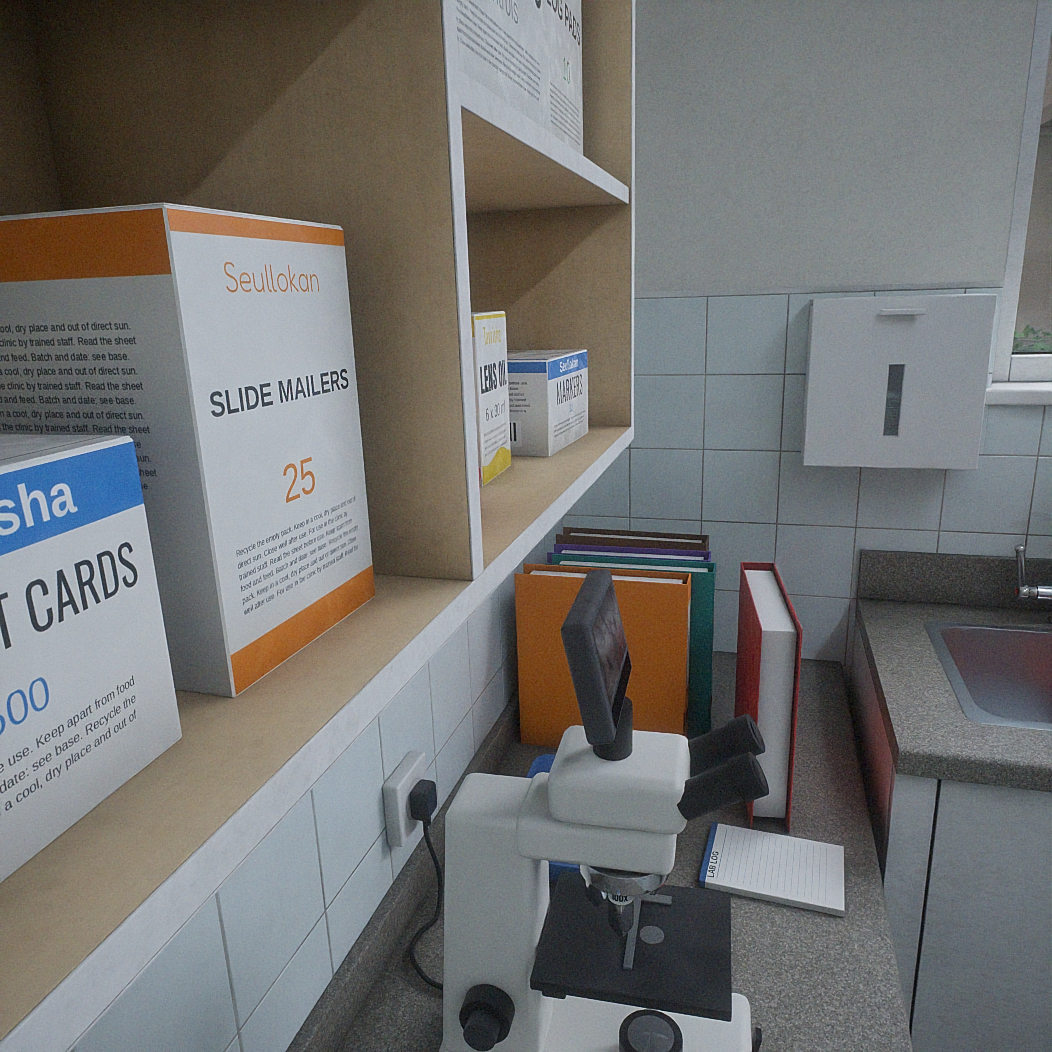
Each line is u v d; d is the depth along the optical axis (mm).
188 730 326
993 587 1575
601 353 1018
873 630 1497
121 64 461
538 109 666
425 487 479
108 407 328
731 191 1533
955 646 1508
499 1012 729
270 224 356
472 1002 733
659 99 1525
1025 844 1123
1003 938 1169
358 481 439
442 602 454
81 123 477
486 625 1331
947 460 1438
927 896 1185
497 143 557
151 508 336
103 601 275
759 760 1175
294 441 379
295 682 364
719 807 640
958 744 1118
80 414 333
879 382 1435
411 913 1038
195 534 333
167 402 319
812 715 1503
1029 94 1445
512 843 703
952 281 1472
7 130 458
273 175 453
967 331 1376
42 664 251
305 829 814
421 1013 903
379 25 416
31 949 216
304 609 397
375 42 419
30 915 229
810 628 1714
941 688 1274
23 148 468
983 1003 1205
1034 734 1137
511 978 743
